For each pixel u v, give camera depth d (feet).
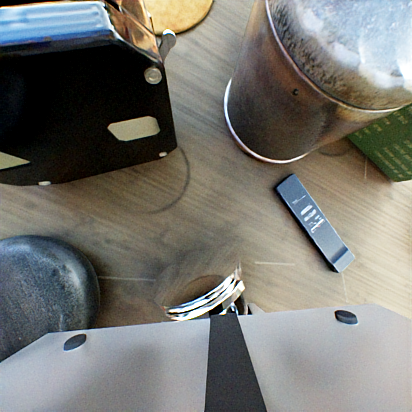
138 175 0.431
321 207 0.507
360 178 0.534
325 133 0.291
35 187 0.394
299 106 0.254
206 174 0.458
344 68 0.188
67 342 0.171
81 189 0.408
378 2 0.172
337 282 0.500
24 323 0.291
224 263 0.300
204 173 0.458
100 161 0.343
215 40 0.486
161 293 0.282
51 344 0.180
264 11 0.222
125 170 0.427
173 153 0.448
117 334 0.187
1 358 0.286
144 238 0.424
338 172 0.523
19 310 0.291
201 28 0.482
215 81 0.479
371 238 0.527
